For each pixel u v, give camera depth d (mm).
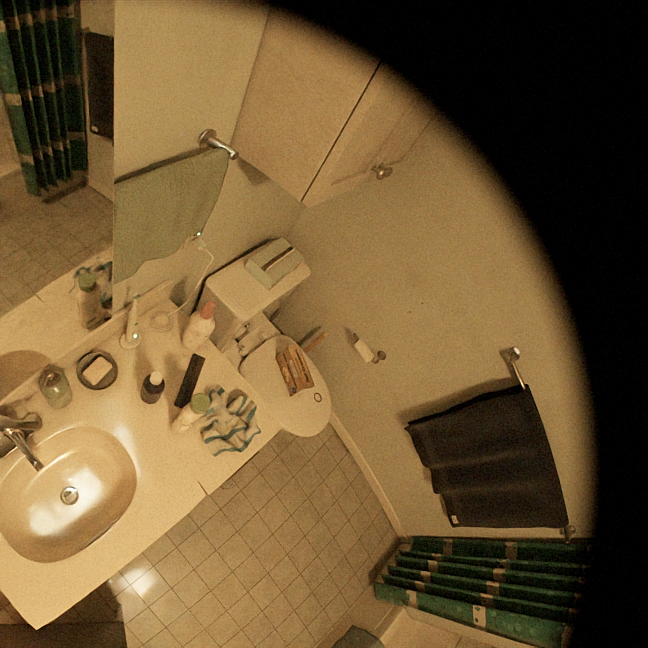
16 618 1708
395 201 609
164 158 433
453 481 978
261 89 293
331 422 1770
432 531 1366
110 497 1055
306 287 1289
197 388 951
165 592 1711
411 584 1280
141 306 914
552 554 528
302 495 1746
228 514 1745
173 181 403
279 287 1019
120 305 871
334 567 1700
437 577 1127
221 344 1243
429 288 724
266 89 287
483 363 668
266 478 1759
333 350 1412
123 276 585
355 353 1290
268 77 262
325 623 1667
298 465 1763
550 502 498
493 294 491
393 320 973
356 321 1162
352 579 1689
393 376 1151
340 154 303
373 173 428
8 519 1006
